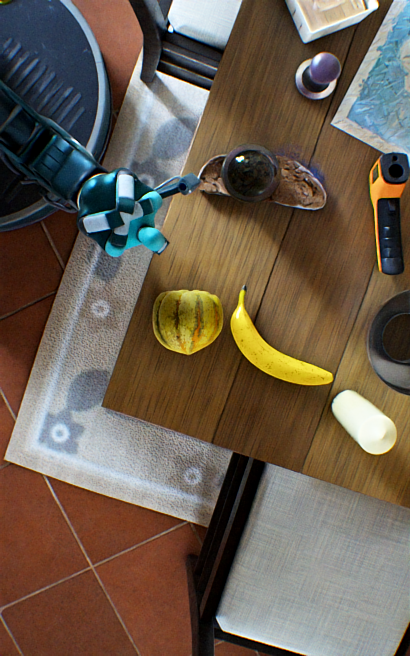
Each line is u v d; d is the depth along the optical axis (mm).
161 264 1291
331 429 1321
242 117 1280
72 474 2067
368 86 1283
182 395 1307
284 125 1283
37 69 1758
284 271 1300
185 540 2101
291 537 1626
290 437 1319
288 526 1624
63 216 2030
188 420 1310
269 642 1655
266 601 1636
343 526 1627
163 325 1221
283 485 1619
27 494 2075
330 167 1291
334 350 1312
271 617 1640
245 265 1296
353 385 1317
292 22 1272
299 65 1278
